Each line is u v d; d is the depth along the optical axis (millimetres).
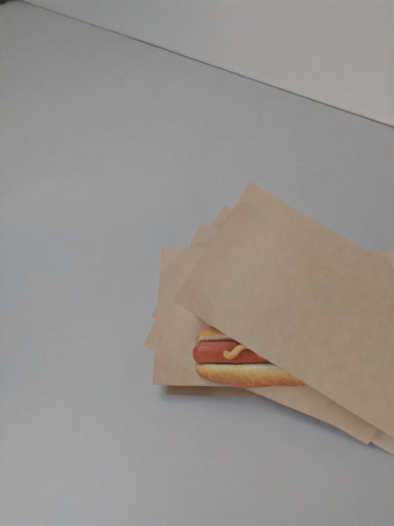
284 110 900
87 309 619
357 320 504
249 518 467
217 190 761
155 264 666
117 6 1053
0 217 722
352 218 723
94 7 1087
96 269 660
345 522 465
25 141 839
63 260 670
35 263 666
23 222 716
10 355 577
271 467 497
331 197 752
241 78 970
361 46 827
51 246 686
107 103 913
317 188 765
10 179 776
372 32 806
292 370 502
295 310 508
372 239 696
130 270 659
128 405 538
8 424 524
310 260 520
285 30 883
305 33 866
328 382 498
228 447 509
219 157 813
